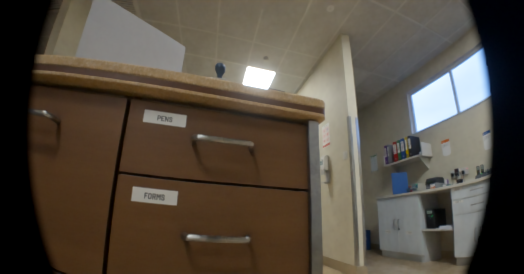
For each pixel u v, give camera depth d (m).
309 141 0.497
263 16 2.914
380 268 2.656
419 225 2.875
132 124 0.415
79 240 0.342
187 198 0.411
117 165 0.399
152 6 2.777
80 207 0.355
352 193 2.541
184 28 3.152
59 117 0.377
